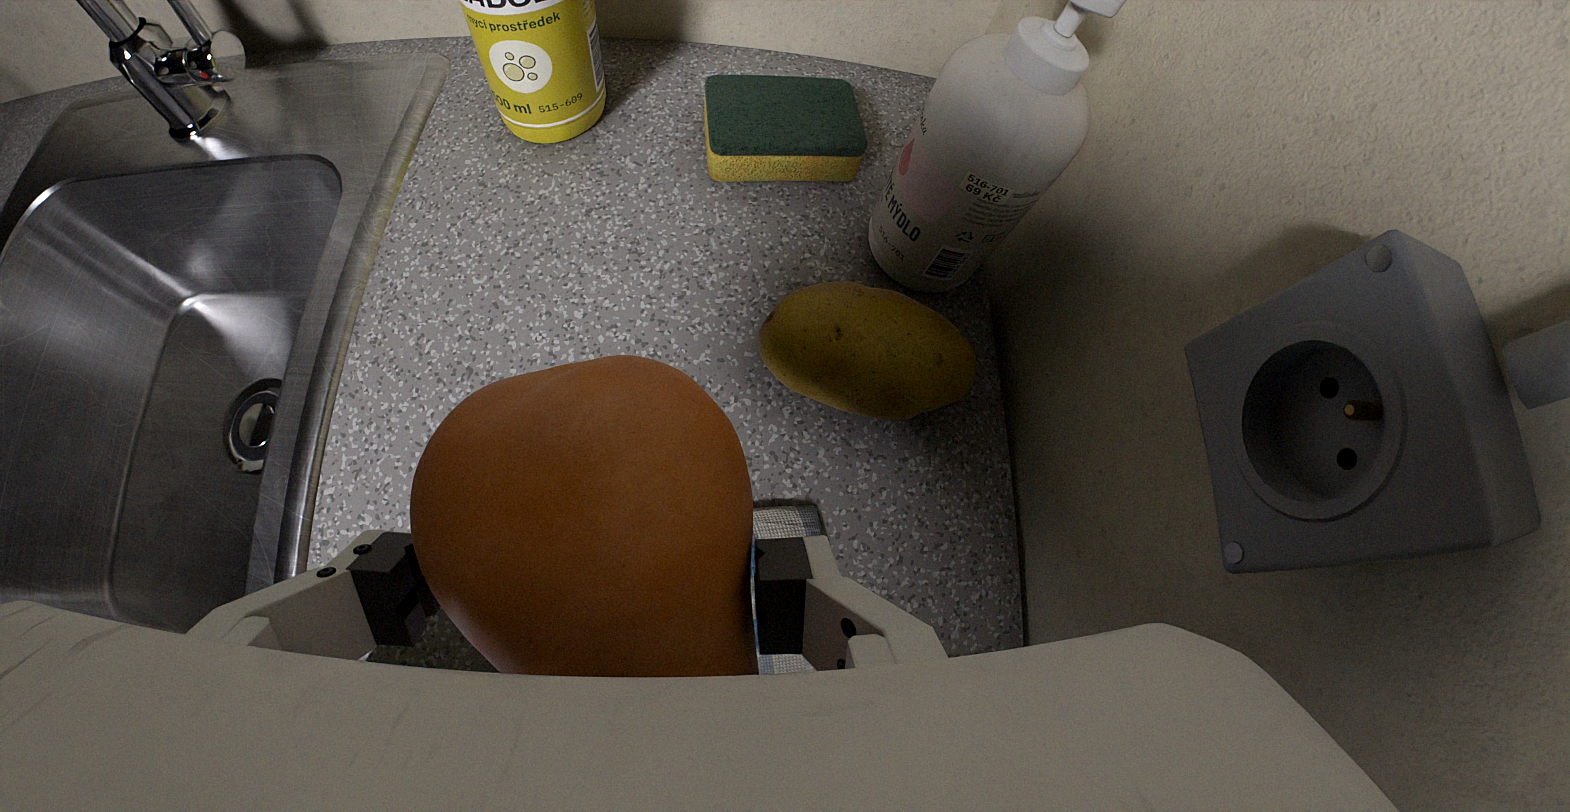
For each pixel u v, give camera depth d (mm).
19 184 203
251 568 197
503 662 78
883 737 50
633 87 328
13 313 204
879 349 240
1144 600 200
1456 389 71
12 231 196
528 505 73
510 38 223
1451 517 70
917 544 272
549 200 291
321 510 216
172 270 336
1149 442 206
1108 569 225
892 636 76
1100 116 233
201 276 354
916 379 246
